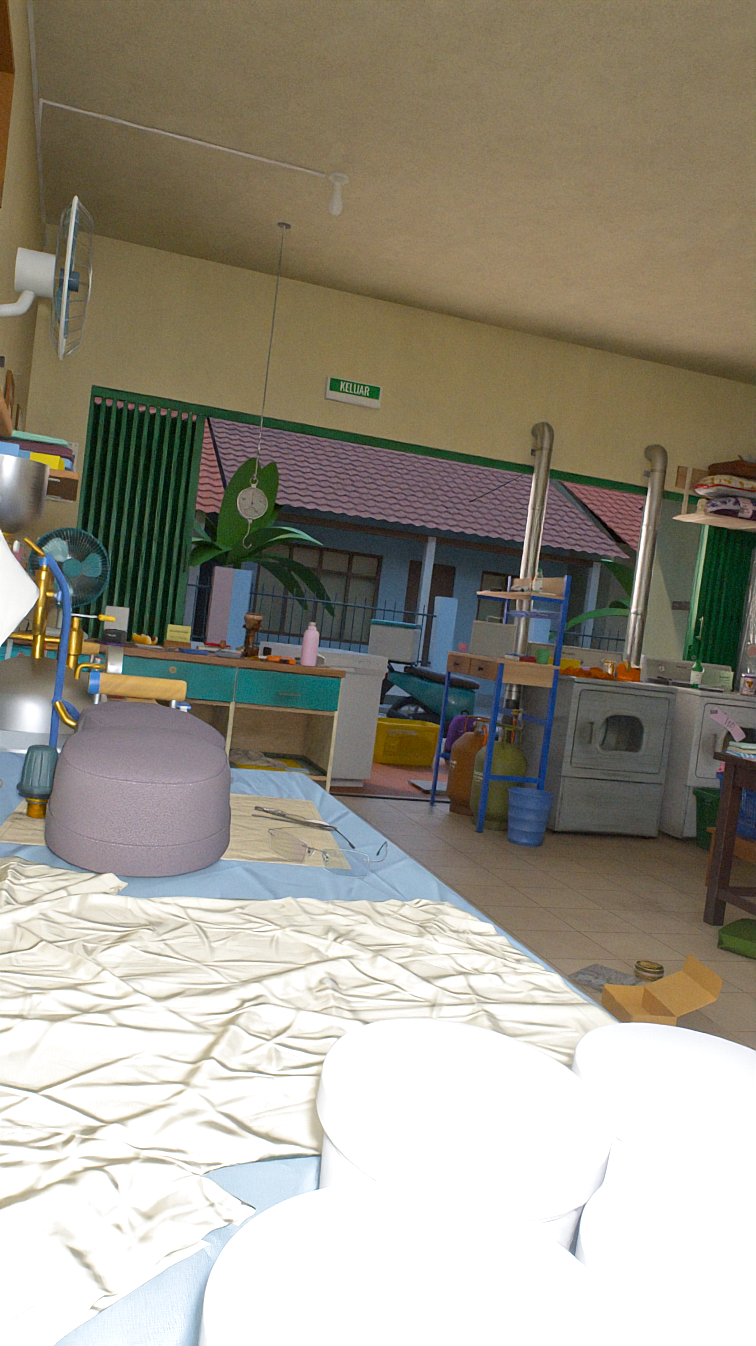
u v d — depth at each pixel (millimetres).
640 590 6400
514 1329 268
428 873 1049
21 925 725
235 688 4223
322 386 5825
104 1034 559
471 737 5967
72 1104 484
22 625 5445
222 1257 286
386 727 7696
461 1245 302
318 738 4595
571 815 5701
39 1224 388
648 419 6483
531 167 4021
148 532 5744
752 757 4049
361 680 6365
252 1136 469
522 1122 383
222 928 778
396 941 796
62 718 1393
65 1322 338
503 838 5409
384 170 4206
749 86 3280
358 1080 393
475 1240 306
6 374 3771
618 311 5583
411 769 7638
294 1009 623
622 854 5370
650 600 8499
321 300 5780
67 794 881
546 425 6132
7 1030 550
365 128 3869
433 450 6084
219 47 3432
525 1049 446
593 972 3335
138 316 5486
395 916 869
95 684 1411
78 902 791
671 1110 407
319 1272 282
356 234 4937
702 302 5286
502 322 6026
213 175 4460
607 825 5777
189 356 5586
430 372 6014
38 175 4337
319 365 5809
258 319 5682
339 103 3706
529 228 4614
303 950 745
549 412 6269
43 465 1625
